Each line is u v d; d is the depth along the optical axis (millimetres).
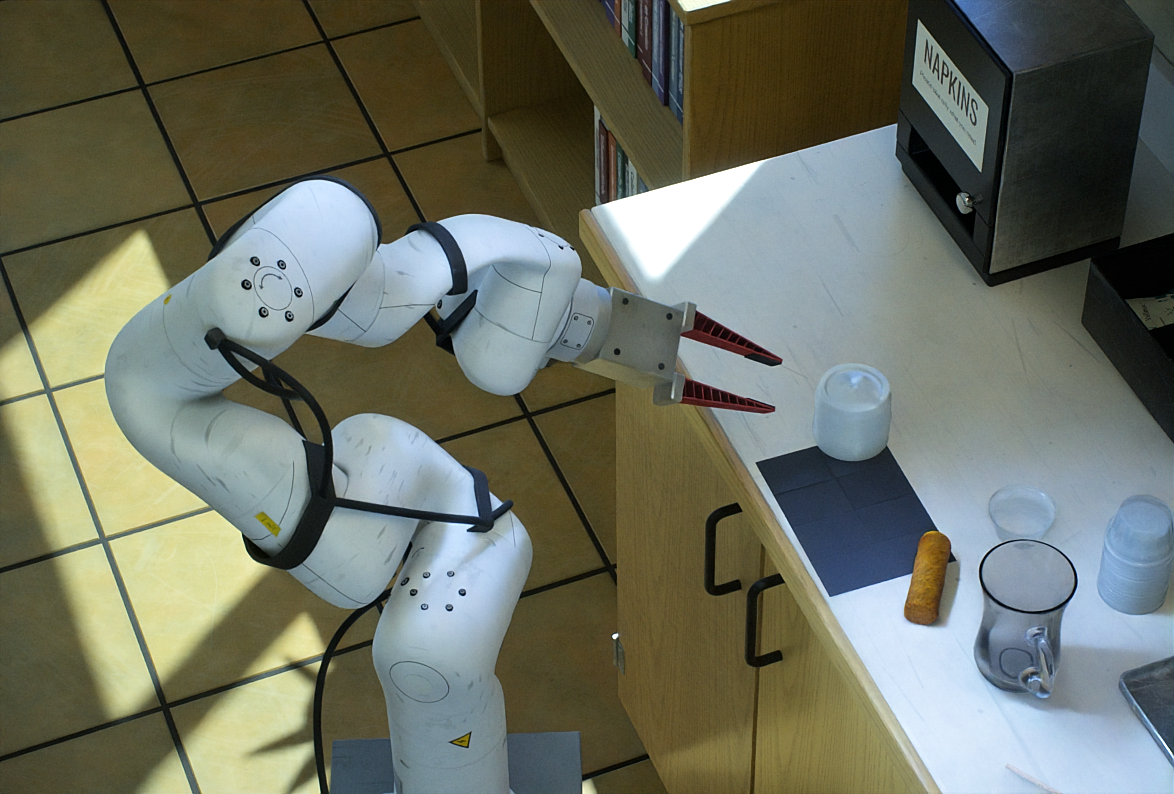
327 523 2091
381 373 4007
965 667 2447
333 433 2178
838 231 2856
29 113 4435
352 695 3588
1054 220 2760
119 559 3759
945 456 2628
